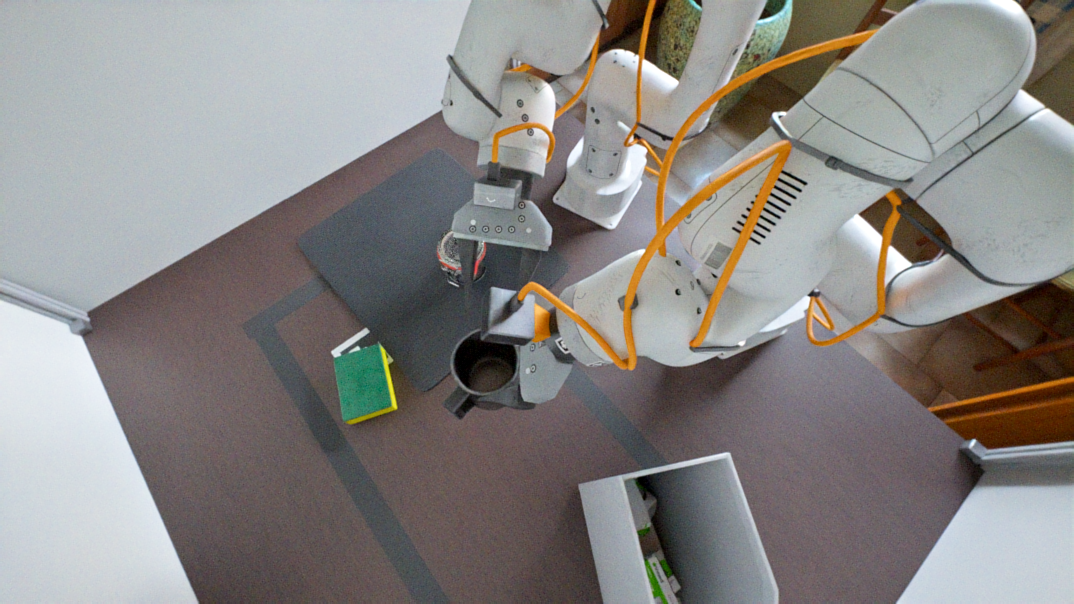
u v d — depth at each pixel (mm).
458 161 857
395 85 801
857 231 457
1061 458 529
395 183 827
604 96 588
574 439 637
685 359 355
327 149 801
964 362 1564
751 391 668
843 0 1778
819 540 584
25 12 449
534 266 499
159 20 522
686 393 666
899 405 661
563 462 623
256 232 784
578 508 598
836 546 581
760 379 676
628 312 309
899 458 629
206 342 695
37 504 458
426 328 703
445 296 728
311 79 691
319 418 646
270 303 725
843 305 468
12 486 448
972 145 273
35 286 637
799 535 586
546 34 398
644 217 804
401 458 624
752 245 274
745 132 2027
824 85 258
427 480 612
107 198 619
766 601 305
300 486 607
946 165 284
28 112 503
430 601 552
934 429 646
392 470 617
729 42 438
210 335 700
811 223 263
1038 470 553
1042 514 500
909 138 233
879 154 239
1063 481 514
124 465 596
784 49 2067
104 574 469
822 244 282
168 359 683
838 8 1807
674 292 309
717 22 420
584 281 368
